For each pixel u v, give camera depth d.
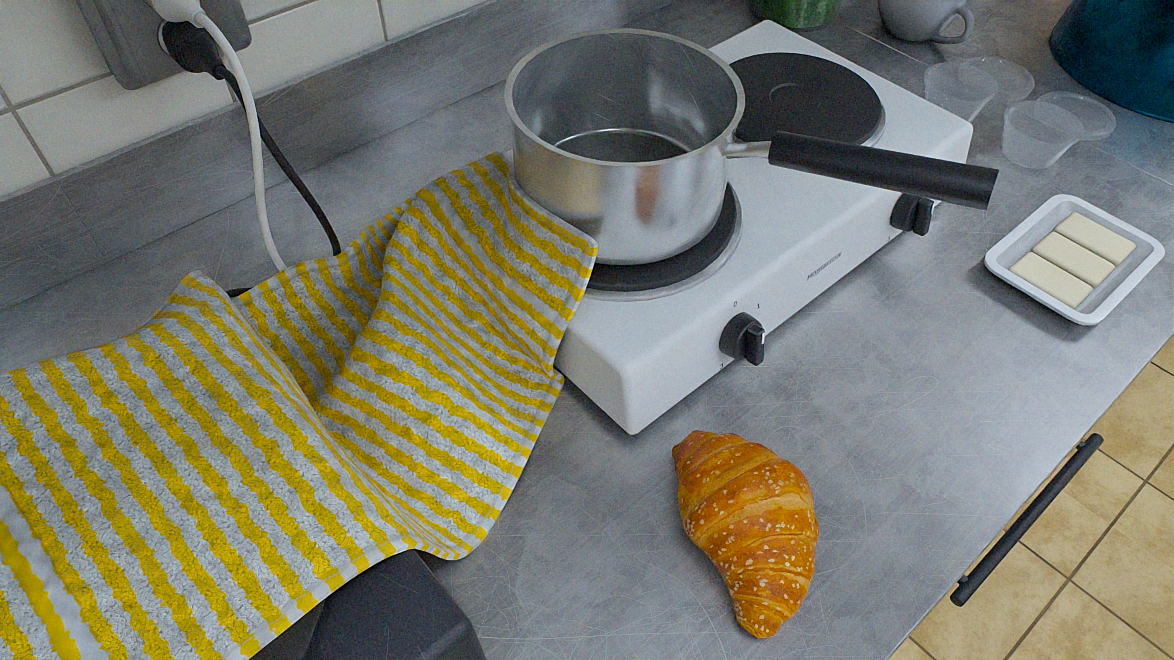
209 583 0.415
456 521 0.539
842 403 0.609
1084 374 0.629
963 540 0.539
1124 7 0.838
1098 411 0.607
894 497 0.559
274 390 0.497
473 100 0.855
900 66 0.905
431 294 0.624
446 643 0.419
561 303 0.559
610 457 0.577
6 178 0.608
